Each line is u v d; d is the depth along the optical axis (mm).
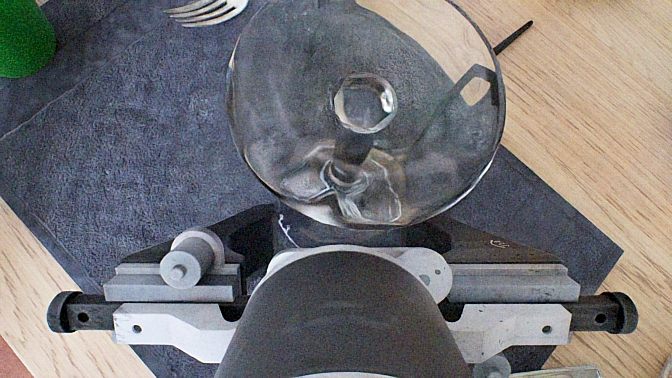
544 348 224
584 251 242
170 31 262
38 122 237
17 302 213
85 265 217
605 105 277
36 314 212
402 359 56
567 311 109
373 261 91
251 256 174
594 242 244
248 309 87
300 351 57
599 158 265
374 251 98
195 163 238
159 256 130
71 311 115
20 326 209
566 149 265
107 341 211
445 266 101
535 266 124
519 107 271
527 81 278
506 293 115
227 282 117
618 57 290
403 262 101
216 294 116
